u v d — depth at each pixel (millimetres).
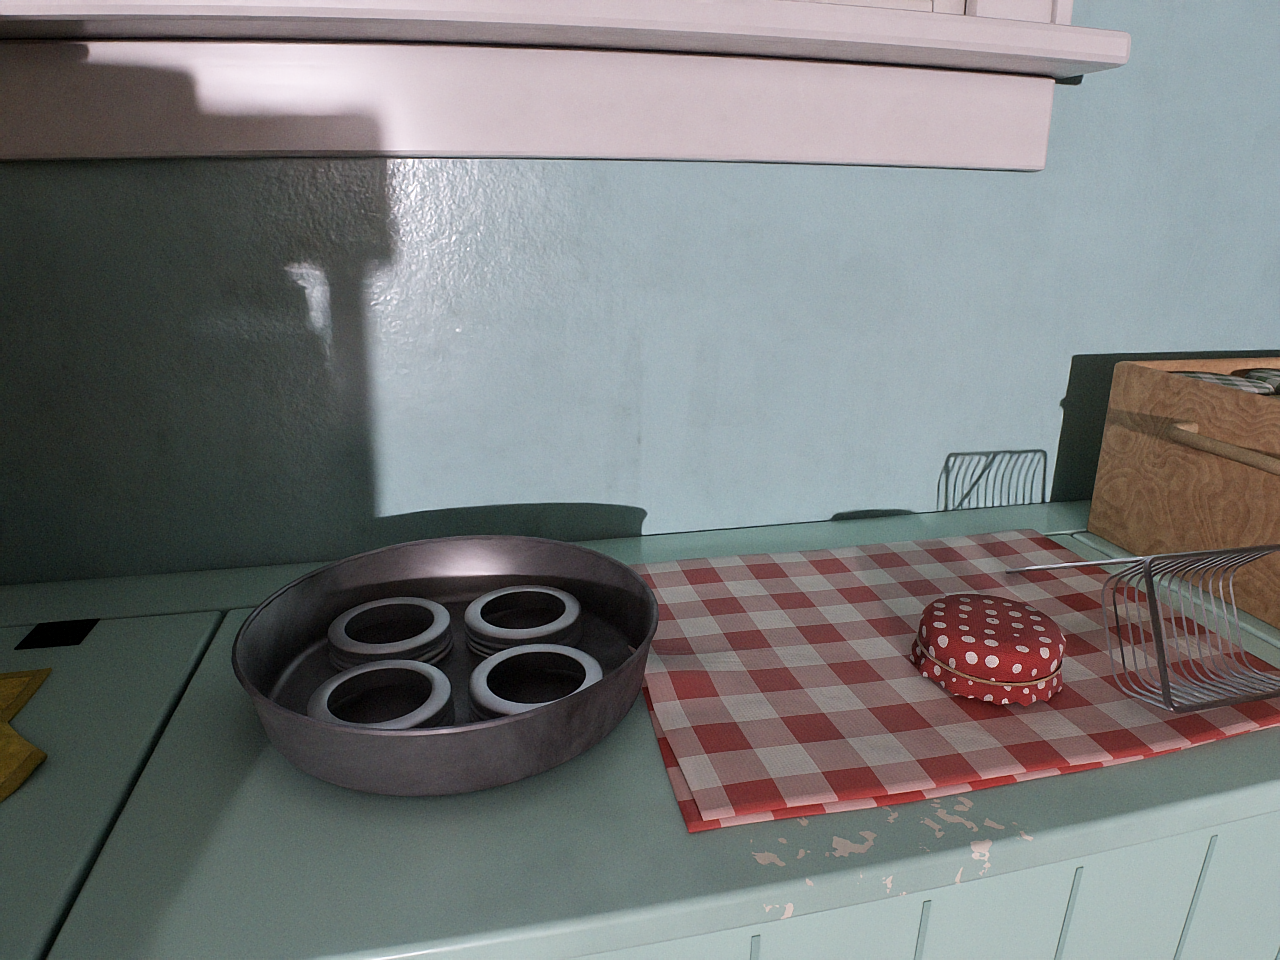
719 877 341
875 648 519
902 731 434
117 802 381
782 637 532
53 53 500
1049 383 755
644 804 385
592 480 685
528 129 578
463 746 371
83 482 597
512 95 569
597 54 573
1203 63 693
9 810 370
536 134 581
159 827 363
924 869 351
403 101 555
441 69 554
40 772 397
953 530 720
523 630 498
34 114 508
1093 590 597
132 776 400
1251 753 415
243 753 417
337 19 485
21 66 498
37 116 509
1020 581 613
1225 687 452
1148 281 746
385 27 504
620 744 429
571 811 380
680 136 603
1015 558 654
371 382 622
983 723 440
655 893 333
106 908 318
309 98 542
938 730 434
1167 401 624
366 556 550
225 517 628
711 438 697
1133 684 459
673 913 327
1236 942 480
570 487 683
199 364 591
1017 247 707
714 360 677
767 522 733
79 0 449
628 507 699
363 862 347
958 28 564
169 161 548
